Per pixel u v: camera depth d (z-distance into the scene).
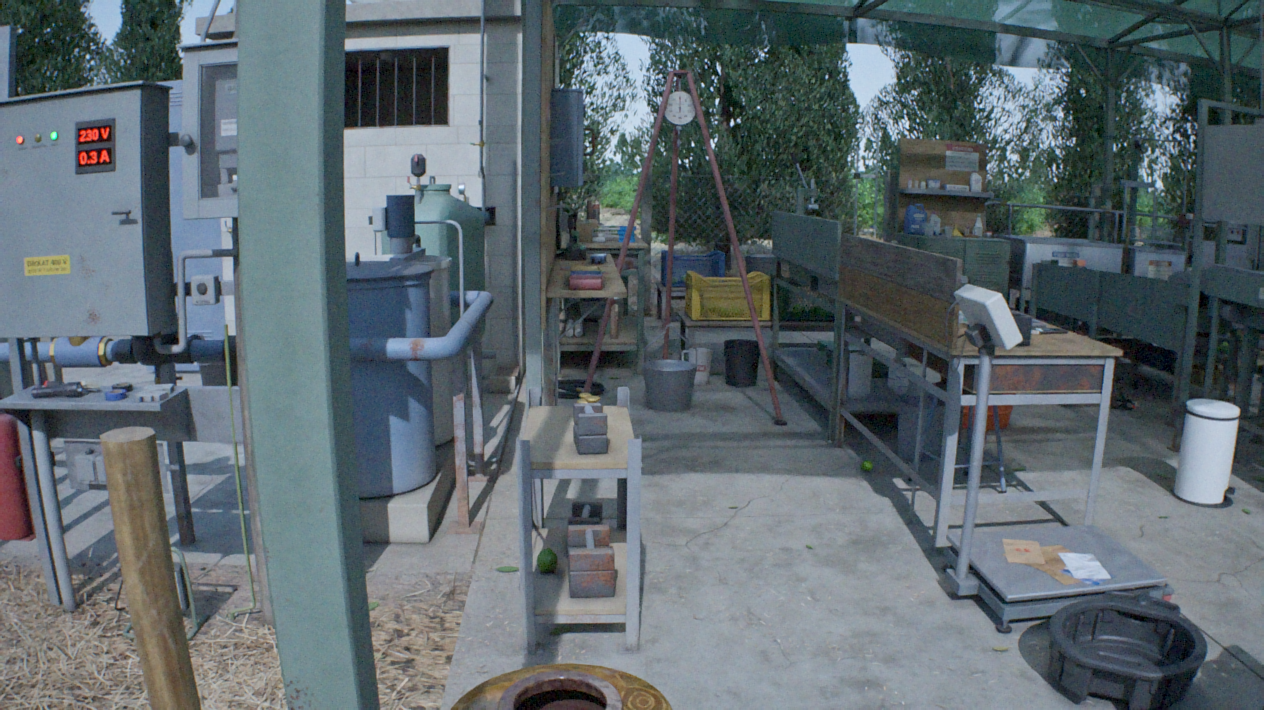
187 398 2.410
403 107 7.834
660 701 1.424
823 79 11.614
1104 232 8.621
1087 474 3.973
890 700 2.198
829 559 3.106
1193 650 2.074
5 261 2.115
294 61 0.713
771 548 3.209
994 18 8.111
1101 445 3.085
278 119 0.722
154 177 2.182
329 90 0.742
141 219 2.125
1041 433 4.683
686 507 3.622
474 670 2.353
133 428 0.439
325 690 0.833
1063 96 11.167
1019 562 2.717
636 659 2.435
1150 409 5.198
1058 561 2.705
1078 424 4.861
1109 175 8.496
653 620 2.666
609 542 2.664
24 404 2.191
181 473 3.022
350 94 7.777
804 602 2.779
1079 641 2.366
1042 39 8.449
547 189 3.012
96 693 2.040
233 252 2.295
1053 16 7.844
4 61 2.128
